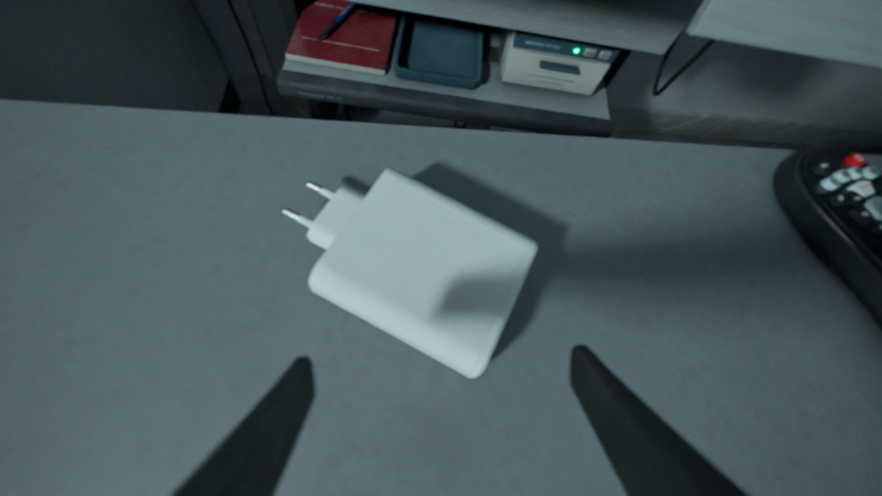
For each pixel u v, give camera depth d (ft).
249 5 2.822
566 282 0.577
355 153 0.625
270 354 0.479
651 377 0.532
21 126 0.566
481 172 0.643
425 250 0.481
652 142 0.726
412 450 0.455
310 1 1.951
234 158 0.591
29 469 0.401
